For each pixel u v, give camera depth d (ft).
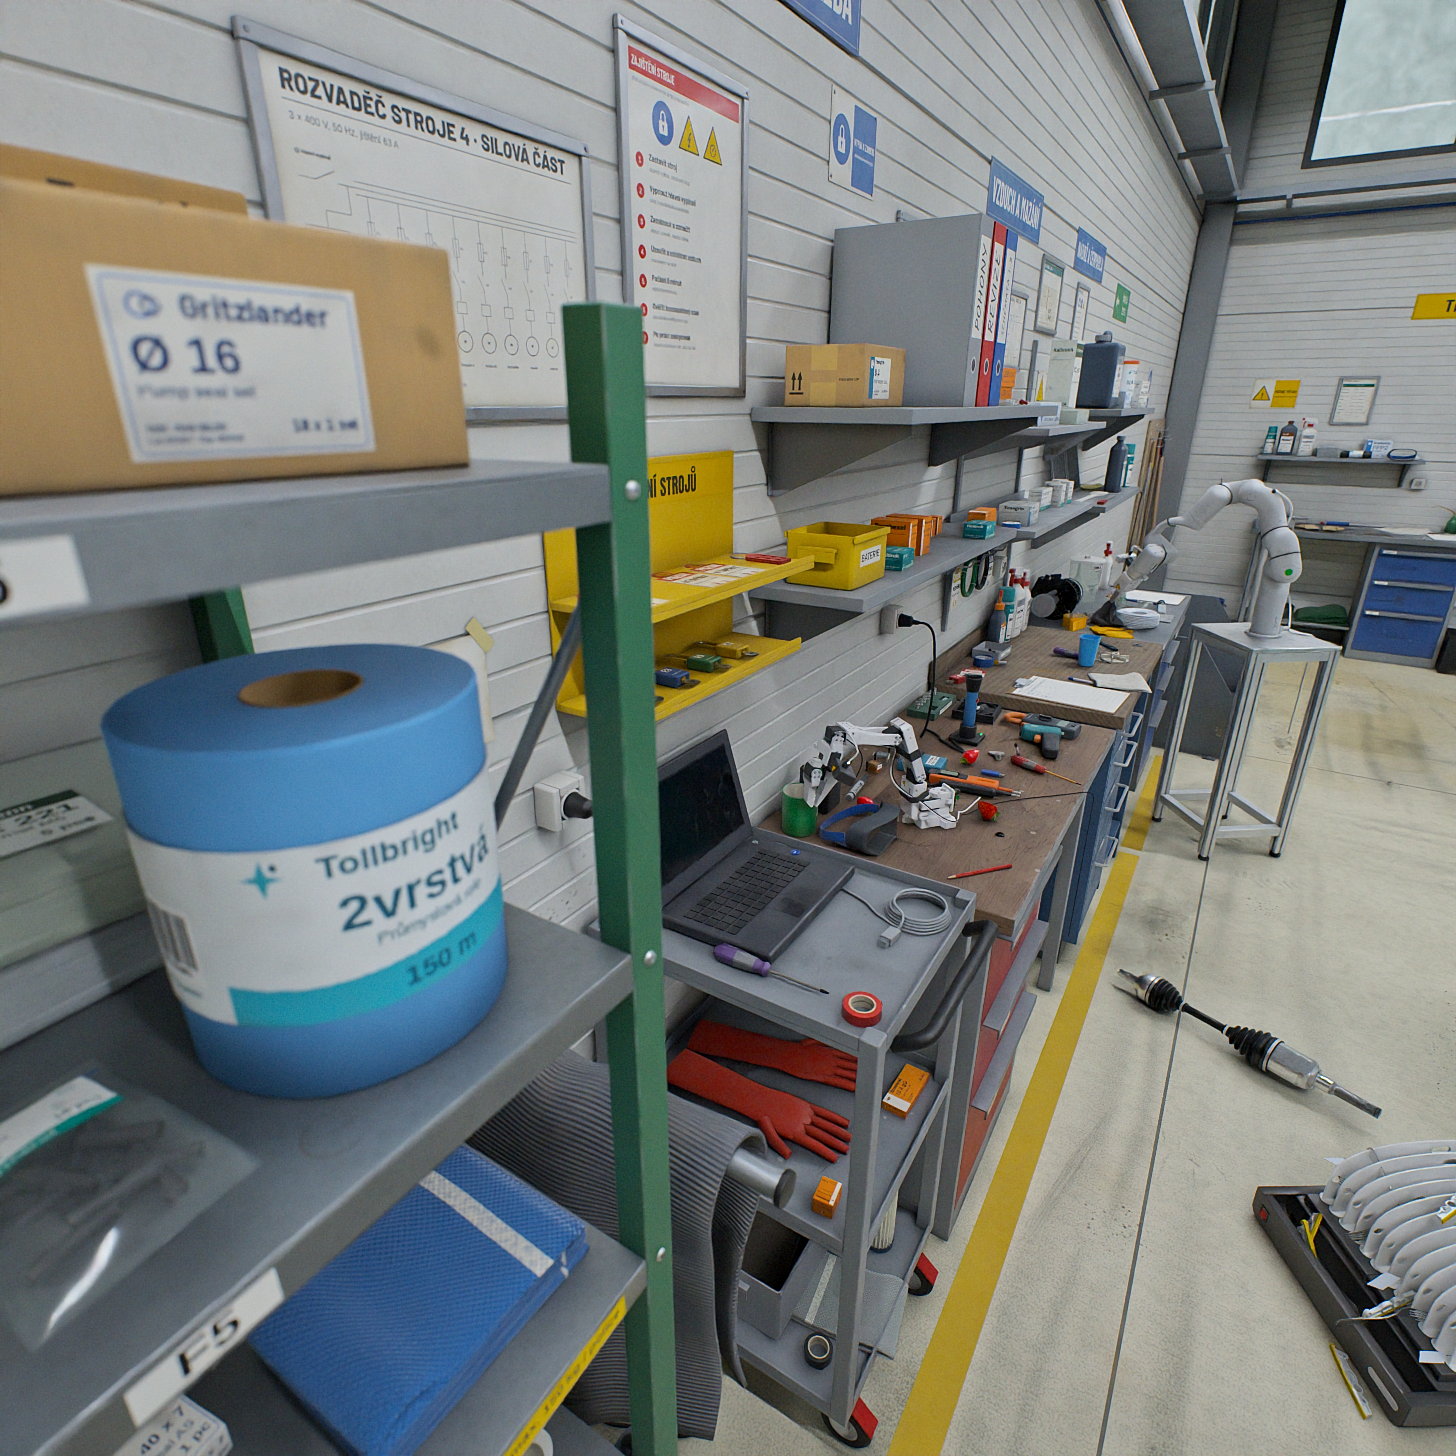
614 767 1.716
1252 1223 6.253
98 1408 1.035
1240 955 9.271
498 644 3.592
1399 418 19.440
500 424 3.375
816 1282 5.313
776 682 5.886
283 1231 1.245
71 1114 1.371
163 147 2.226
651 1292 2.294
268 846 1.289
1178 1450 4.901
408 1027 1.504
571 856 4.311
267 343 1.124
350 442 1.243
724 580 4.210
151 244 1.000
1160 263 16.164
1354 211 18.664
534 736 1.894
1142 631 11.330
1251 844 11.589
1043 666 9.392
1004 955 5.716
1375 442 19.418
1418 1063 7.767
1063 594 11.730
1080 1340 5.472
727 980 4.155
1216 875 10.831
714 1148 2.547
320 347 1.179
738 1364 3.036
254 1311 1.199
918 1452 4.887
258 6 2.349
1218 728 14.173
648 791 1.793
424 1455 1.814
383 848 1.372
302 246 1.132
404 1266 2.102
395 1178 1.386
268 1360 1.897
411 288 1.265
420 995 1.502
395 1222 2.216
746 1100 4.997
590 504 1.461
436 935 1.494
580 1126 2.761
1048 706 8.241
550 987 1.762
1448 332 18.558
